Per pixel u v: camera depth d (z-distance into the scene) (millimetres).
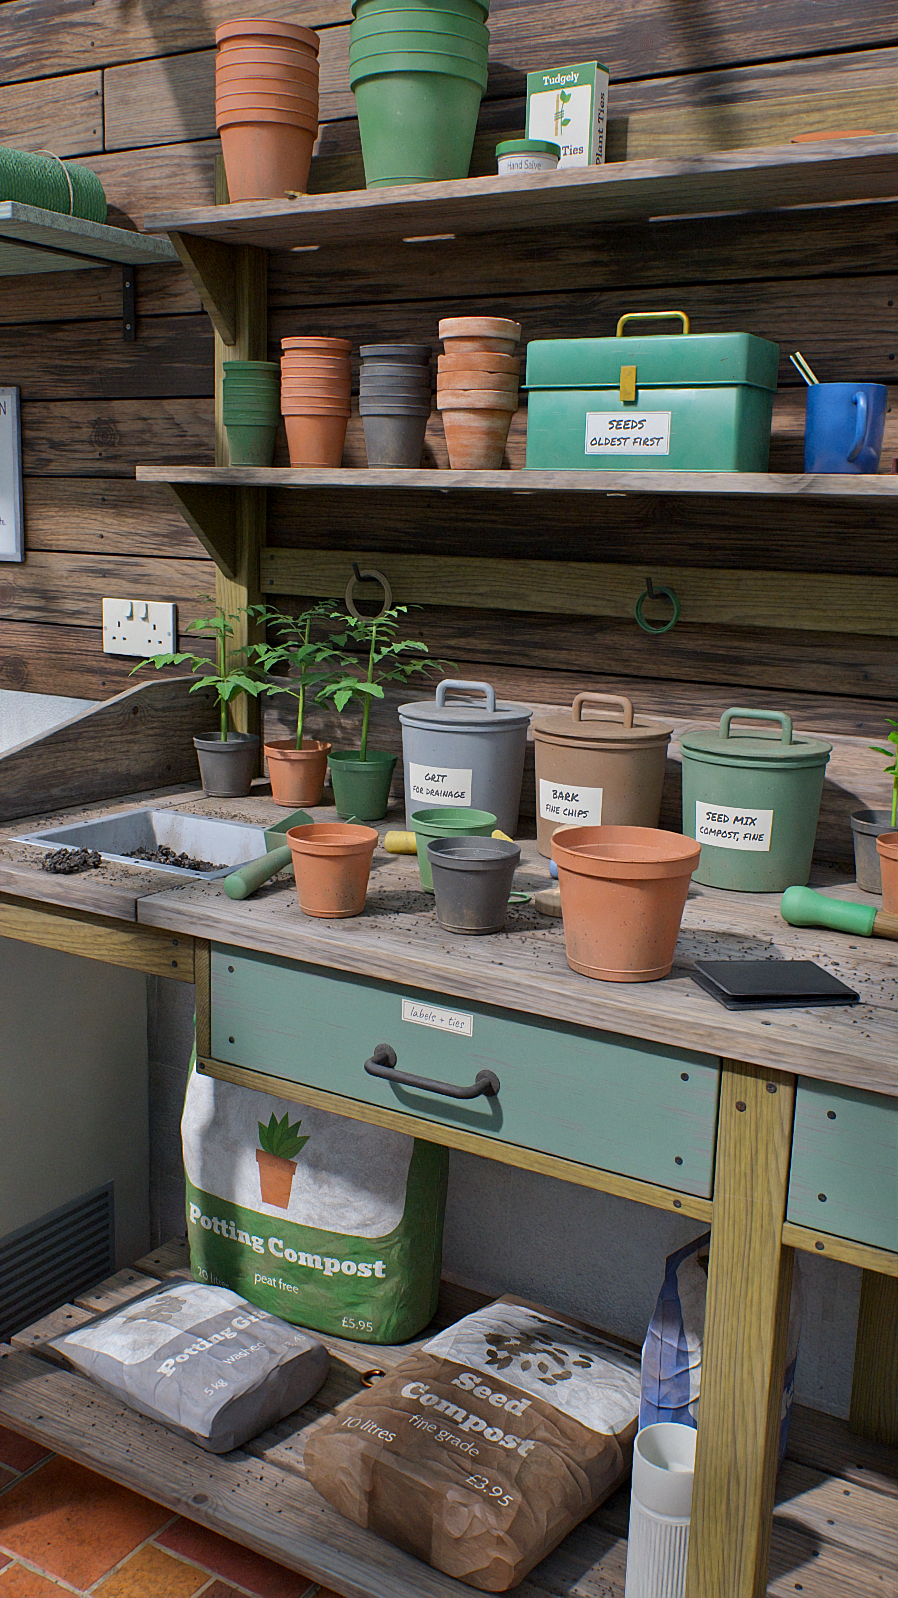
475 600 1872
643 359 1539
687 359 1514
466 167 1706
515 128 1781
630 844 1311
